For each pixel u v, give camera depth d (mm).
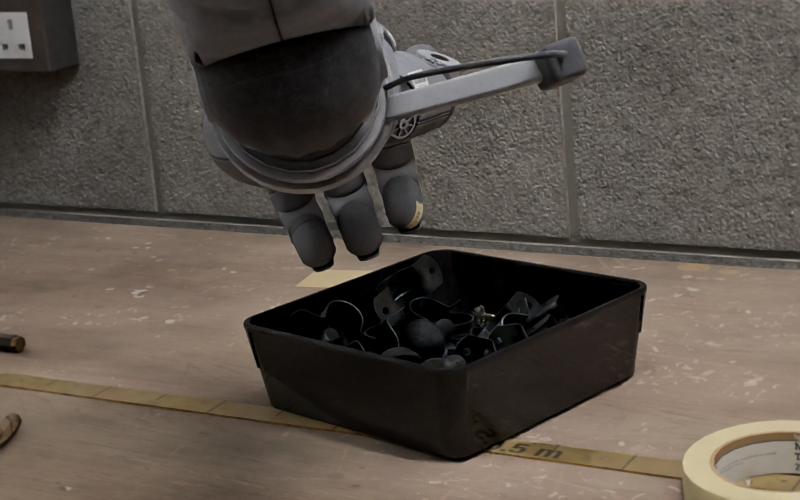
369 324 1176
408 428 1009
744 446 925
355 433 1050
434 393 978
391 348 1043
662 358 1136
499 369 991
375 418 1028
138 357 1238
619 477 952
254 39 661
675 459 970
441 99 775
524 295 1125
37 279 1472
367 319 1175
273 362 1083
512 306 1116
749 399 1049
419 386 985
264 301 1347
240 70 682
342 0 658
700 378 1093
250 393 1141
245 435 1067
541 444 1005
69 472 1033
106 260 1514
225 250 1510
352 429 1050
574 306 1140
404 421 1009
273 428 1074
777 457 931
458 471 981
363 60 694
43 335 1311
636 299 1081
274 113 687
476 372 976
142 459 1043
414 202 1004
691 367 1114
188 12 655
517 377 1007
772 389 1062
